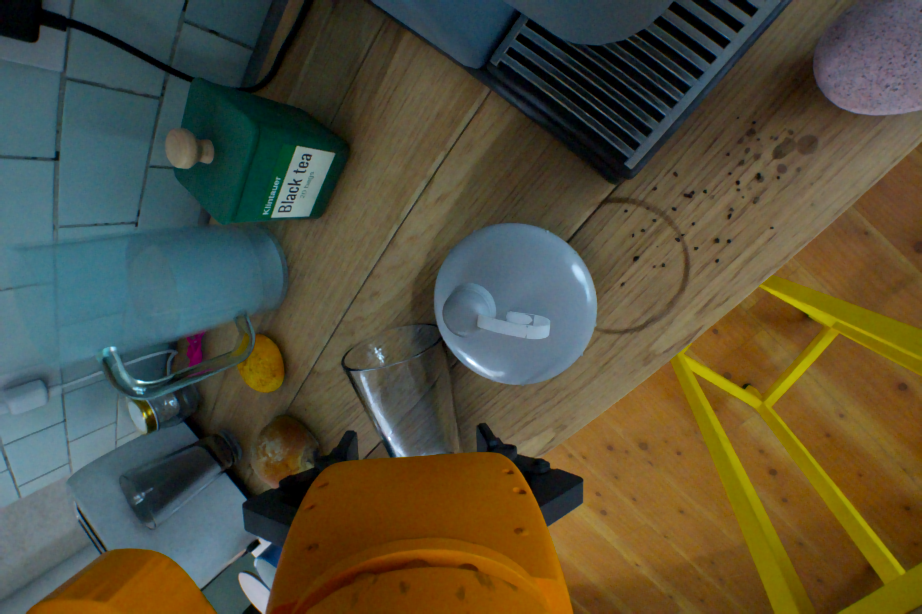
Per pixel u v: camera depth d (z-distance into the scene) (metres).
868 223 0.759
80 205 0.286
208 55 0.286
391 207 0.304
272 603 0.078
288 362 0.412
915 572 0.207
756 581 1.084
